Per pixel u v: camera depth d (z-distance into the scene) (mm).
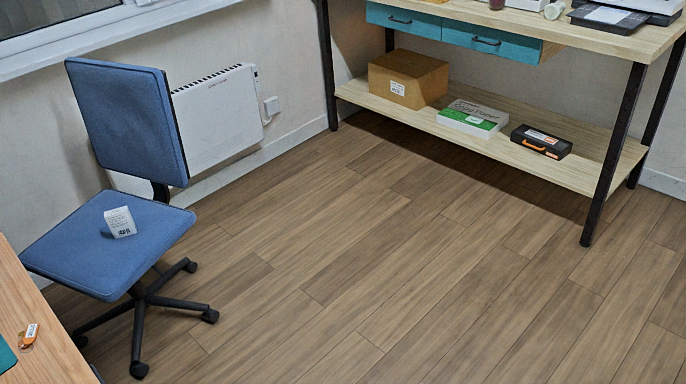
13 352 970
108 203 1805
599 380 1620
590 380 1622
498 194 2436
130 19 1975
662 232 2147
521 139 2284
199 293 2049
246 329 1887
